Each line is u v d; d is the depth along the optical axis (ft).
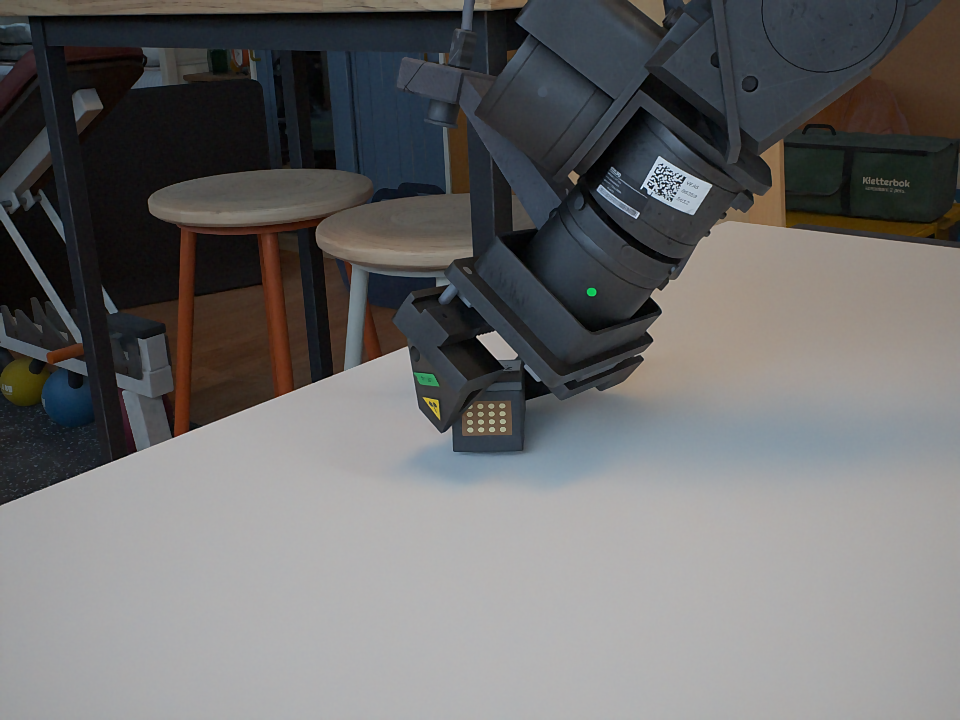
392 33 3.656
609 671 1.196
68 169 5.169
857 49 1.372
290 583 1.397
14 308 10.518
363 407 1.944
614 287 1.583
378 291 10.637
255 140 11.282
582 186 1.604
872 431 1.753
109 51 6.090
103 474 1.729
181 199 5.025
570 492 1.600
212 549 1.488
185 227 5.073
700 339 2.205
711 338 2.207
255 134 11.266
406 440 1.801
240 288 11.650
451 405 1.617
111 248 10.838
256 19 4.058
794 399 1.891
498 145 1.693
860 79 1.405
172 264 11.183
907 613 1.274
